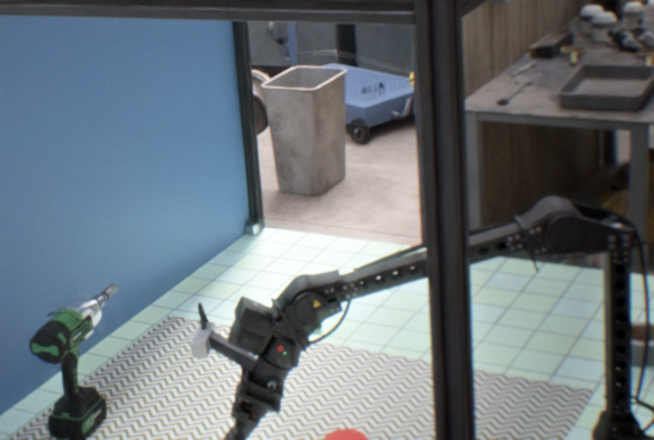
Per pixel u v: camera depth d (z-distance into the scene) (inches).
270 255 131.97
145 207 121.62
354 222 220.64
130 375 110.31
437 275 44.96
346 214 224.61
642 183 146.88
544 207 76.60
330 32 301.39
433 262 44.87
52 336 96.95
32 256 107.94
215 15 46.65
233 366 109.75
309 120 229.78
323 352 110.33
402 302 117.99
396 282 77.76
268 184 243.87
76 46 110.60
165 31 121.98
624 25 182.85
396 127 268.37
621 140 244.99
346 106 263.92
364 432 97.27
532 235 75.91
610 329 78.26
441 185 44.06
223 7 46.60
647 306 76.58
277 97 231.83
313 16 44.45
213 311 120.73
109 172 116.24
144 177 121.05
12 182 104.95
